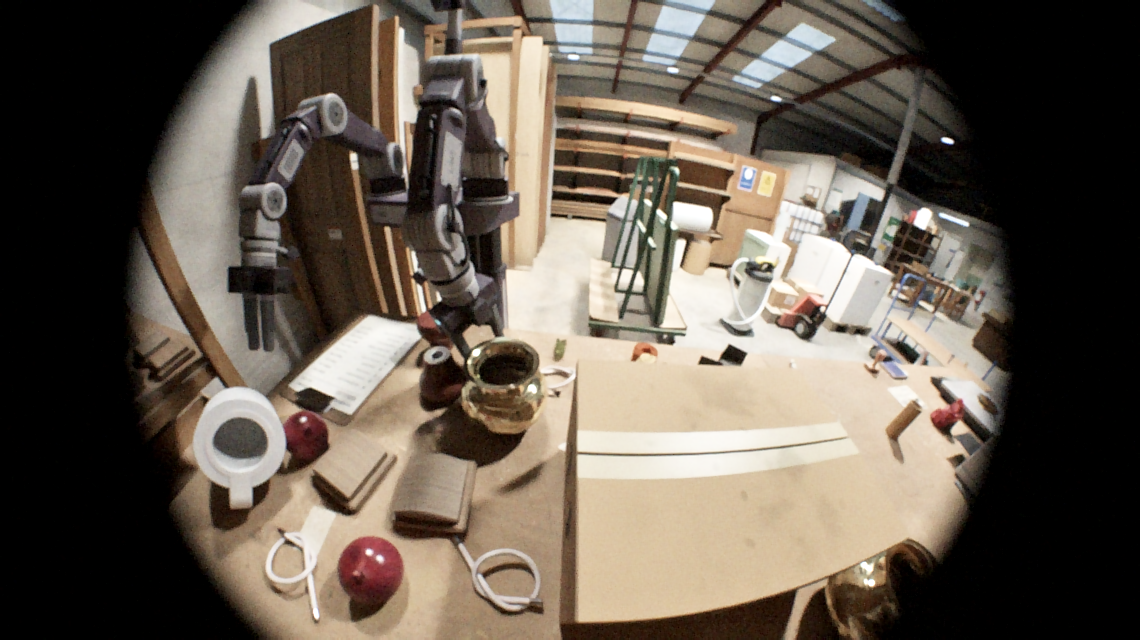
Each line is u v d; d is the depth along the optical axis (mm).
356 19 752
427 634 200
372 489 330
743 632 208
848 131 7112
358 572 191
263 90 881
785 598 233
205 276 830
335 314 1589
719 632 213
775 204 3269
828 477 204
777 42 4343
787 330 2586
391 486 348
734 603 128
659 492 205
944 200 6610
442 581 255
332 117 424
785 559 148
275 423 285
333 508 296
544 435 465
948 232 5305
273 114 1000
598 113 5028
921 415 486
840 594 180
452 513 307
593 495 202
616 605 134
